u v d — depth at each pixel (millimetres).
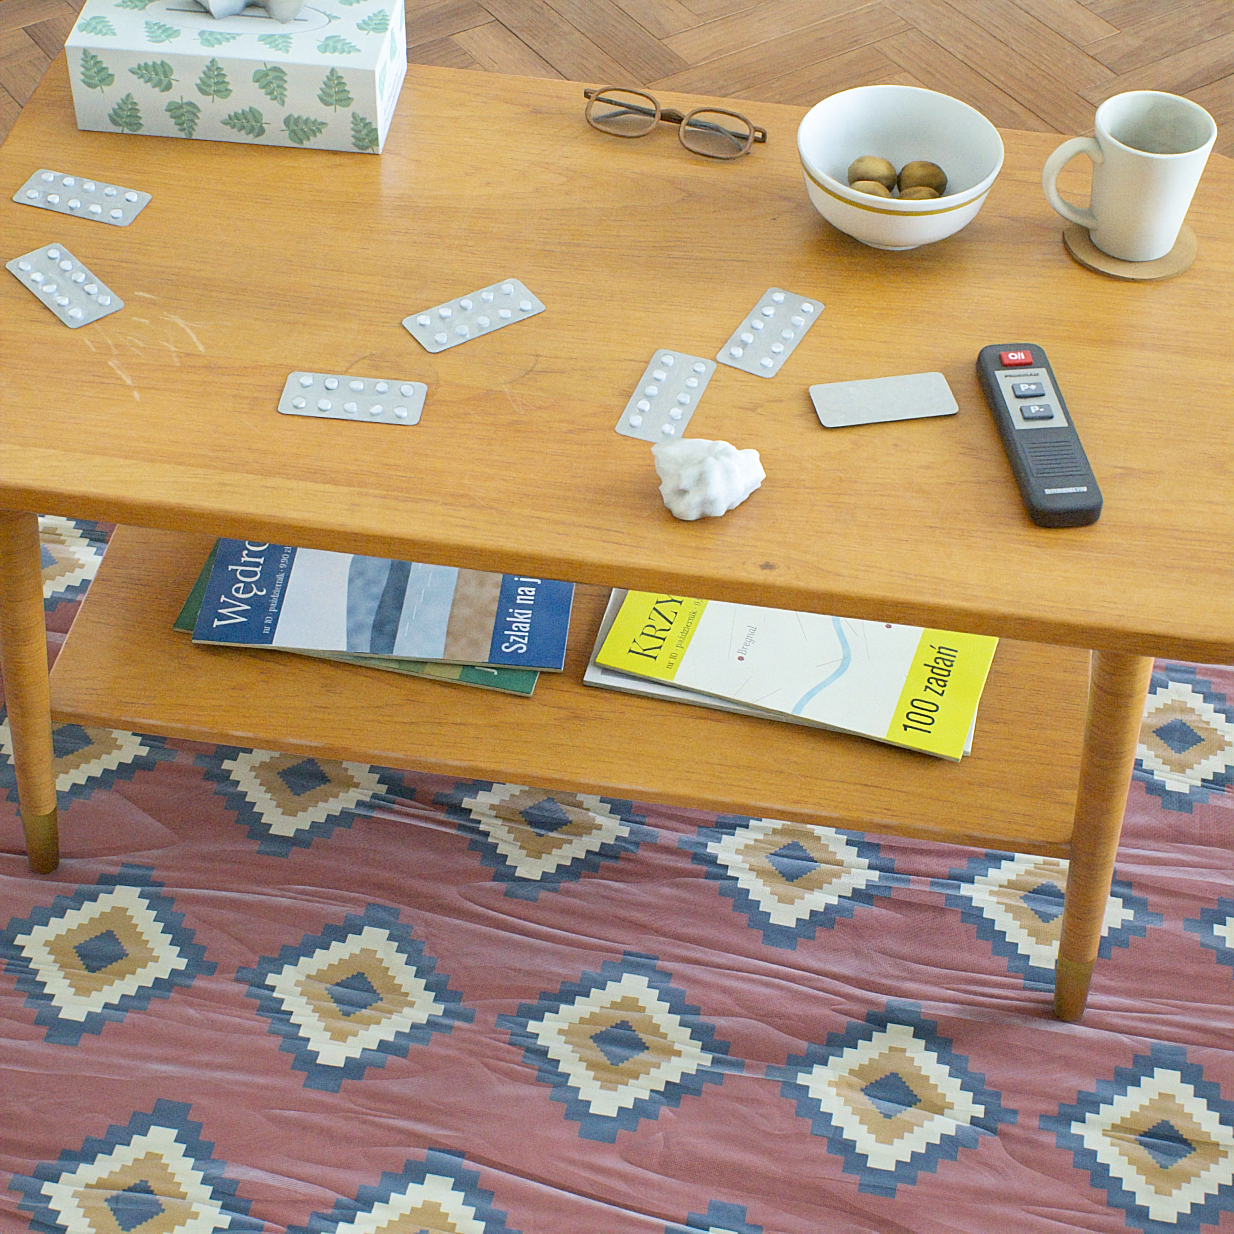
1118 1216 1648
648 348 1567
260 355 1551
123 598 1803
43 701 1705
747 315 1595
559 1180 1657
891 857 1870
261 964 1780
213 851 1856
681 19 2755
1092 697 1541
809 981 1783
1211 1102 1717
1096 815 1603
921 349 1574
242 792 1900
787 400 1533
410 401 1521
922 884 1852
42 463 1471
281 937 1798
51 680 1741
